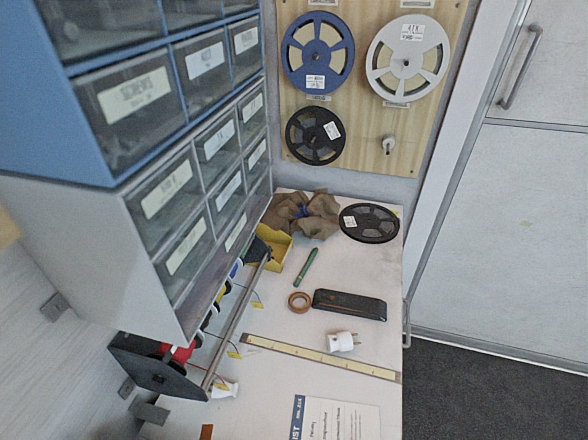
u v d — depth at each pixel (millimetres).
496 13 636
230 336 537
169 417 522
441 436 1137
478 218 989
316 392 553
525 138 807
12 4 144
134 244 244
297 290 725
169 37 237
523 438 1132
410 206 1000
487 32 659
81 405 405
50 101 174
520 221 958
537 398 1236
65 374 373
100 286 307
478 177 905
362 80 786
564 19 645
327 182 1024
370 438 498
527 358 1349
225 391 539
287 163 1018
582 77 697
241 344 623
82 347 391
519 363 1344
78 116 176
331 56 722
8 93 179
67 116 178
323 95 835
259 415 525
